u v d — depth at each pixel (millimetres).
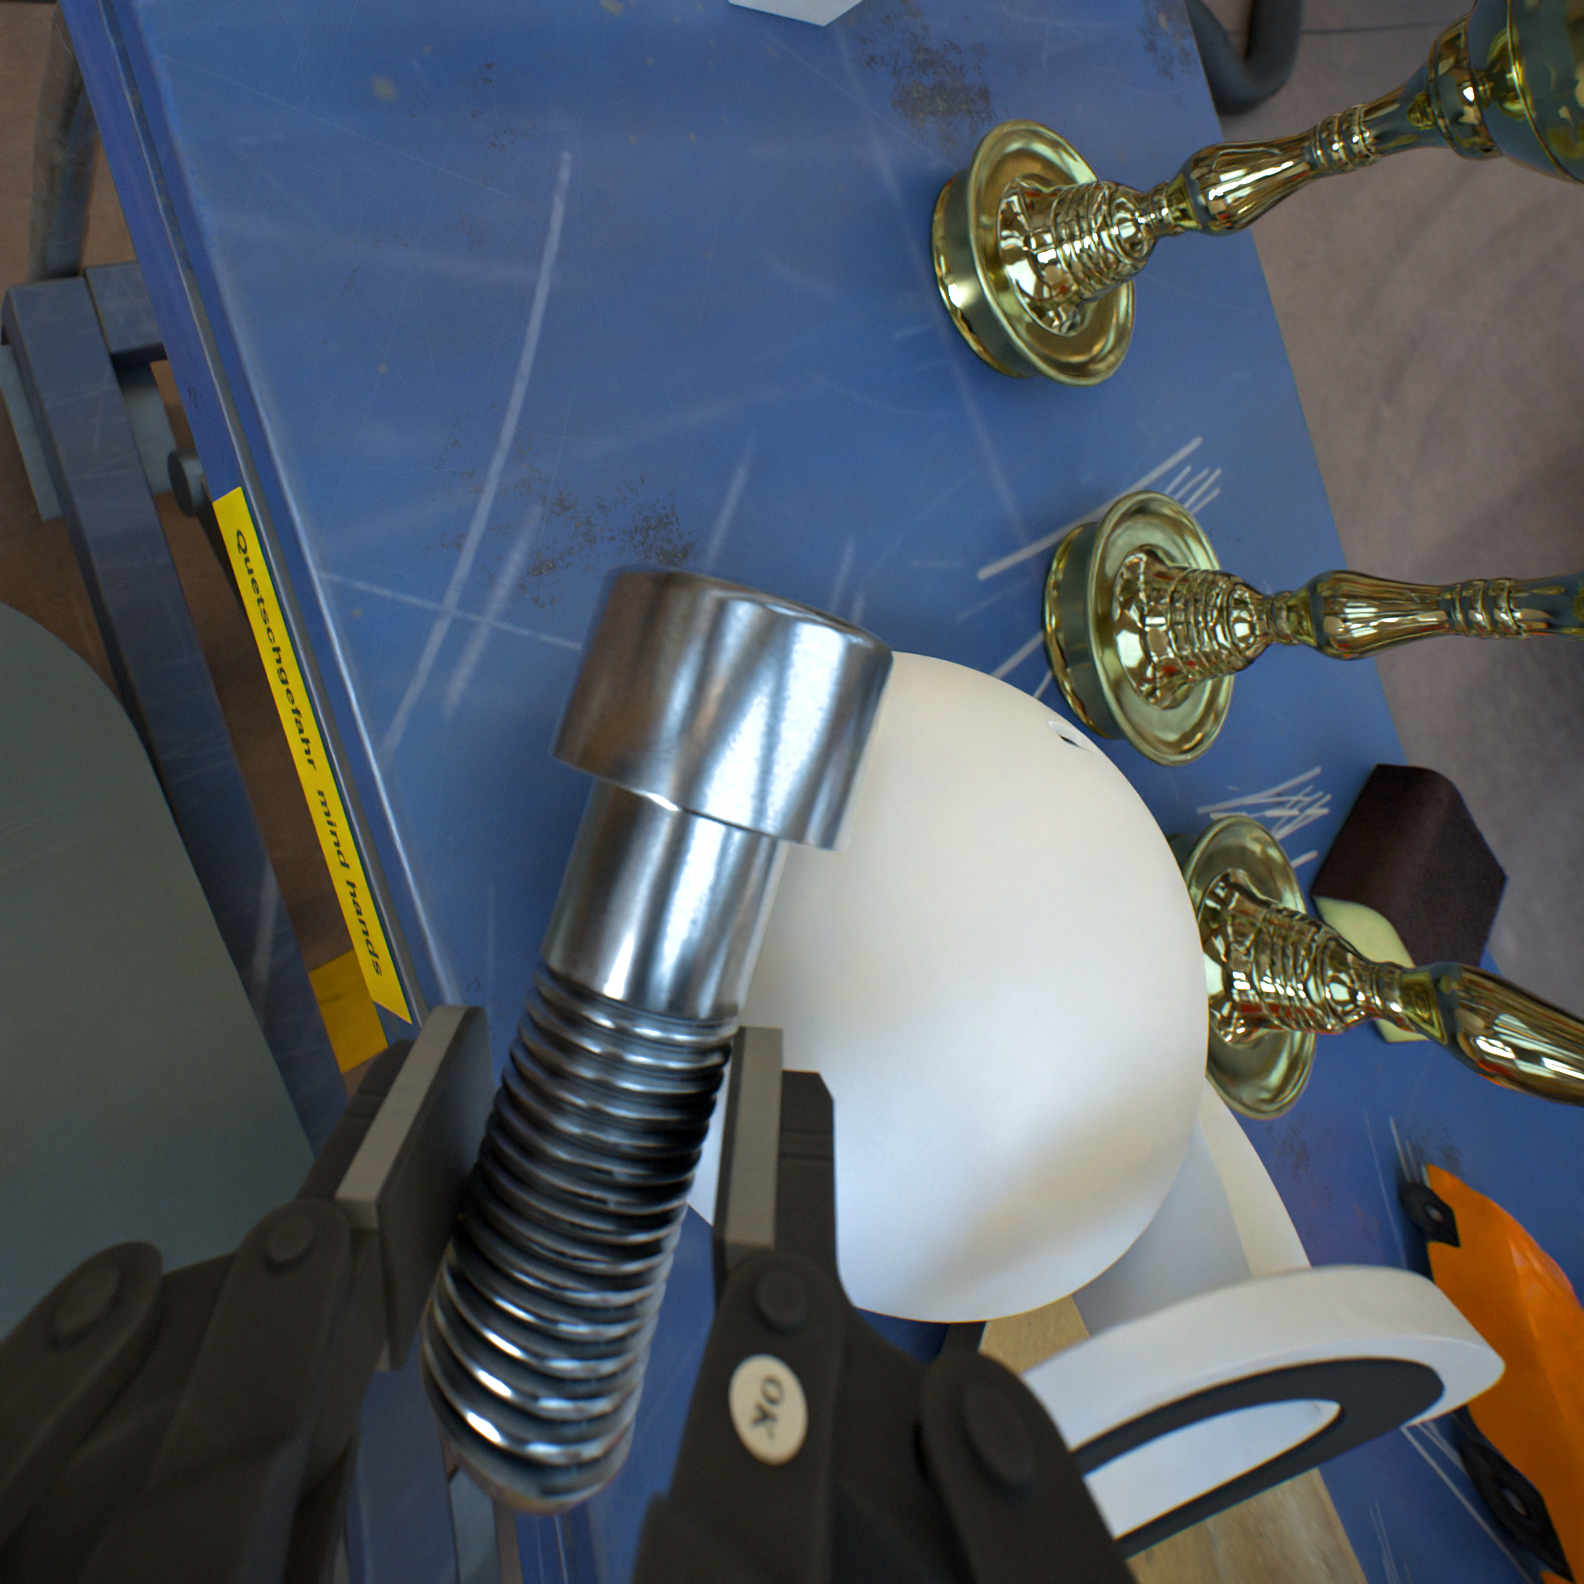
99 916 432
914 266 355
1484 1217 416
